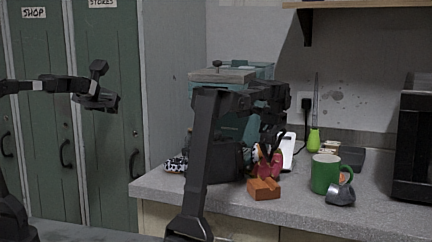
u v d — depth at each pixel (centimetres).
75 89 120.9
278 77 172.7
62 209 173.1
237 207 119.2
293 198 121.6
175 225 90.9
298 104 170.9
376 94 158.7
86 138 159.3
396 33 151.3
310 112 169.6
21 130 172.8
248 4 171.1
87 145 159.8
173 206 133.3
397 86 155.1
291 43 167.5
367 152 158.9
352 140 164.5
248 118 150.6
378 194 123.3
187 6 162.6
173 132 162.2
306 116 168.8
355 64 159.4
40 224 129.6
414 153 113.1
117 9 141.0
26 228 104.7
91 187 163.8
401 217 109.7
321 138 169.4
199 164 89.5
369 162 148.7
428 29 147.0
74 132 161.1
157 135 152.3
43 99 163.9
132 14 139.1
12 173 180.9
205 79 140.8
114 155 155.5
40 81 108.5
